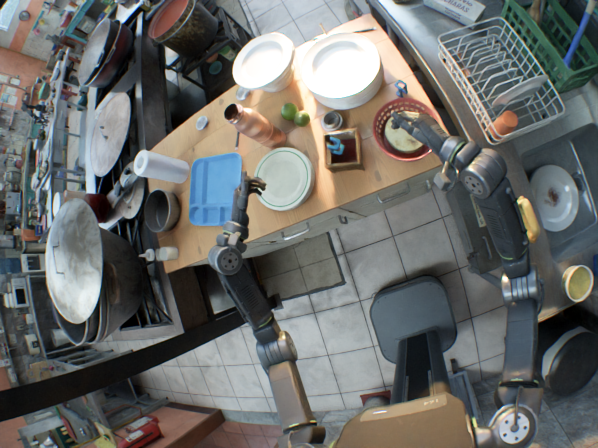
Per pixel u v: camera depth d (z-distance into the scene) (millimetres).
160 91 1548
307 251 1778
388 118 718
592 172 499
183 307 1177
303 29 1853
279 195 826
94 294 747
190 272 1308
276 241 1246
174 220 1047
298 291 1794
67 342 3065
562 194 594
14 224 2941
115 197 1324
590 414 409
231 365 2026
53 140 2223
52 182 2136
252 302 615
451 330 1142
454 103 636
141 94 1374
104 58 1342
